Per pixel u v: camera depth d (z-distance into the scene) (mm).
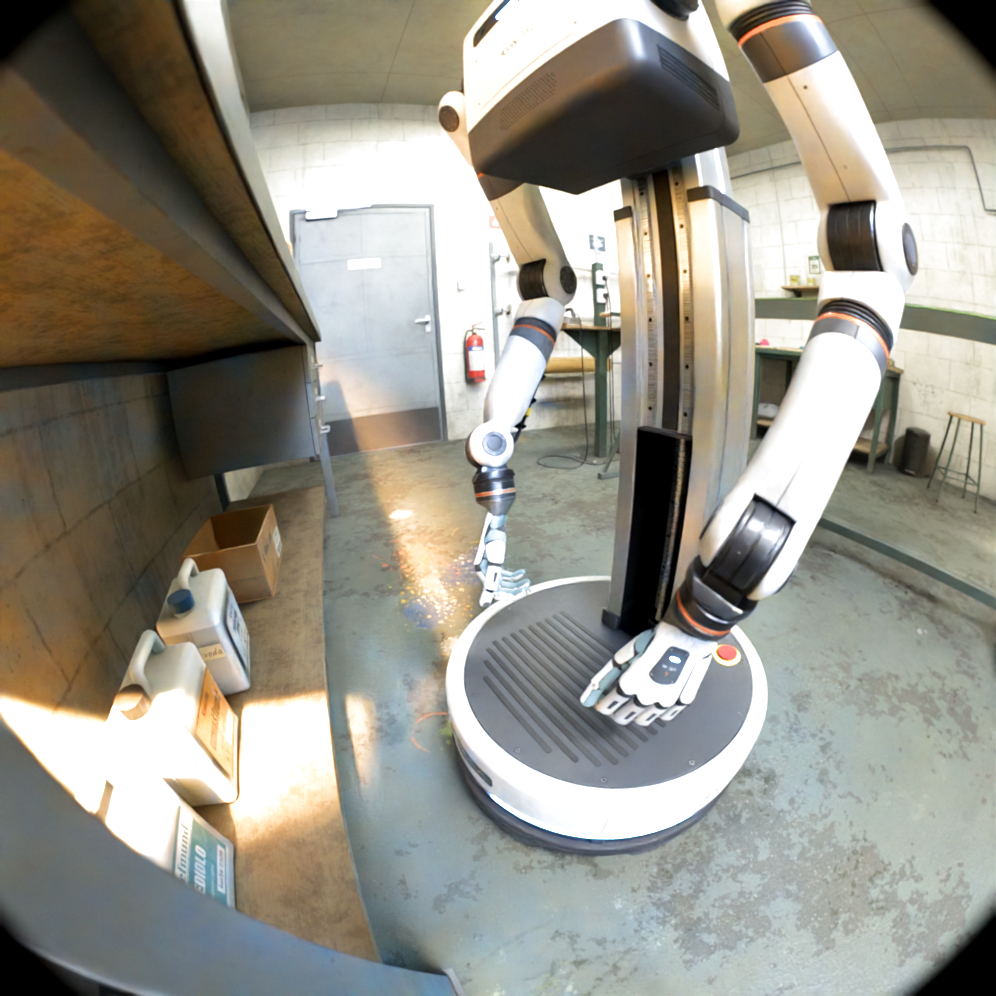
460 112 399
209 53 60
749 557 231
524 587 567
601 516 1729
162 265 264
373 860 437
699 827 446
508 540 1562
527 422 3653
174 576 1059
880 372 197
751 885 310
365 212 2534
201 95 79
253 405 1182
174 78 60
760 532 230
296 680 644
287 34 1069
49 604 418
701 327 391
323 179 2307
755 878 319
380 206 2560
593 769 387
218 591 612
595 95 215
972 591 591
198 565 806
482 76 294
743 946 213
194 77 66
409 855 453
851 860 260
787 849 344
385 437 3191
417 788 588
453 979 242
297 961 67
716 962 204
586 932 309
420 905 365
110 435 755
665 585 585
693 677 305
